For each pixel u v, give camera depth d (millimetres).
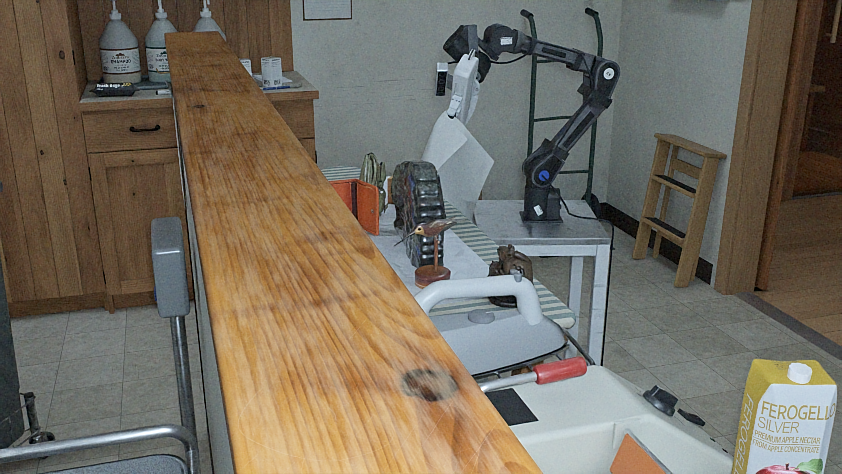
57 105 3176
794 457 825
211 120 1165
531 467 406
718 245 3692
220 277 631
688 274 3729
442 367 500
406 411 453
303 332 544
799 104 4767
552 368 919
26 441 2607
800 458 824
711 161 3565
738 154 3474
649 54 4062
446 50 1912
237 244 698
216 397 1168
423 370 496
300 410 454
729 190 3554
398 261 1655
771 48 3316
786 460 826
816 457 823
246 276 633
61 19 3083
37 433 2469
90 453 2547
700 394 2876
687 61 3774
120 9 3557
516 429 884
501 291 1257
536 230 2023
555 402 935
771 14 3264
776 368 832
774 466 828
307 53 3866
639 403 936
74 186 3292
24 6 3034
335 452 417
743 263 3636
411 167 1611
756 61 3322
